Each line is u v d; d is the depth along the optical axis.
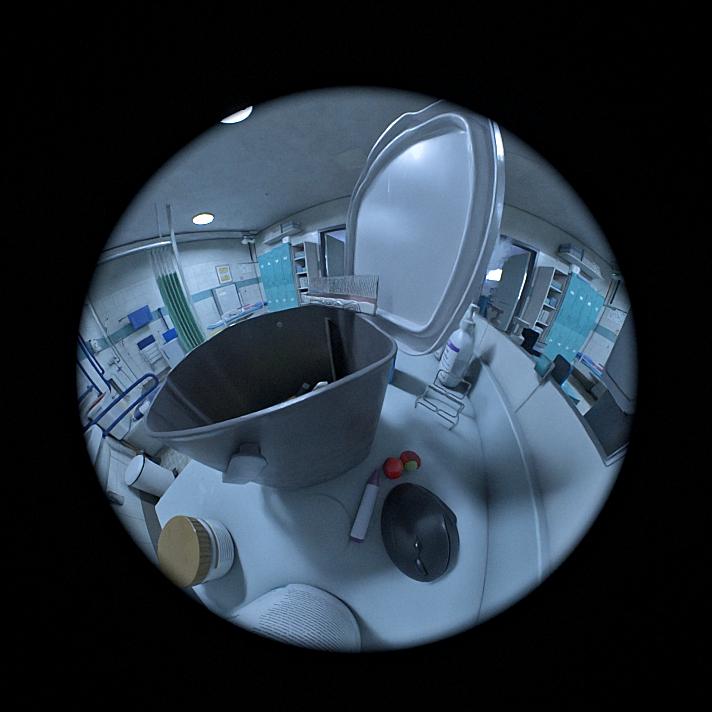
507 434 0.123
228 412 0.136
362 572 0.066
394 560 0.064
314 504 0.130
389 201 0.076
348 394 0.063
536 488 0.053
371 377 0.067
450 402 0.257
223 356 0.141
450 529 0.065
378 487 0.140
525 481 0.067
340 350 0.231
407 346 0.110
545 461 0.059
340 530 0.106
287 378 0.248
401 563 0.058
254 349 0.192
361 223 0.126
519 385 0.132
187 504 0.077
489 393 0.190
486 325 0.244
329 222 1.957
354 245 0.157
